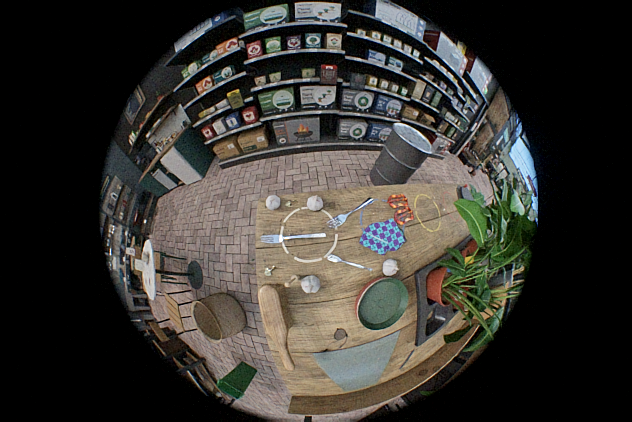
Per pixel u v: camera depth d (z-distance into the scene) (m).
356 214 0.383
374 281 0.261
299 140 1.482
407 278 0.286
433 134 1.365
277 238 0.347
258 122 1.101
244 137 1.256
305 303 0.271
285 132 1.328
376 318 0.218
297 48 0.449
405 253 0.323
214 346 0.418
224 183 1.432
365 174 1.476
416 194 0.422
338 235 0.354
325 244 0.343
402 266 0.305
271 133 1.648
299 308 0.262
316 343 0.208
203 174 1.468
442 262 0.156
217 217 1.208
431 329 0.150
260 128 1.325
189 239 1.053
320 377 0.123
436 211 0.387
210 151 1.599
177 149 0.802
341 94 1.020
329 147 1.595
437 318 0.178
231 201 1.303
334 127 1.713
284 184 1.404
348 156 1.617
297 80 0.743
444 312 0.165
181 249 0.974
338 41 0.356
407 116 1.147
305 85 0.885
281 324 0.194
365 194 0.416
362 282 0.293
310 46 0.418
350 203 0.400
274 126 1.217
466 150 1.654
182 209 1.247
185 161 1.032
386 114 1.165
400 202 0.404
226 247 1.065
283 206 0.395
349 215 0.382
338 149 1.644
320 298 0.276
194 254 0.977
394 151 0.897
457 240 0.321
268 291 0.230
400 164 0.929
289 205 0.393
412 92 0.770
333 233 0.357
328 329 0.232
